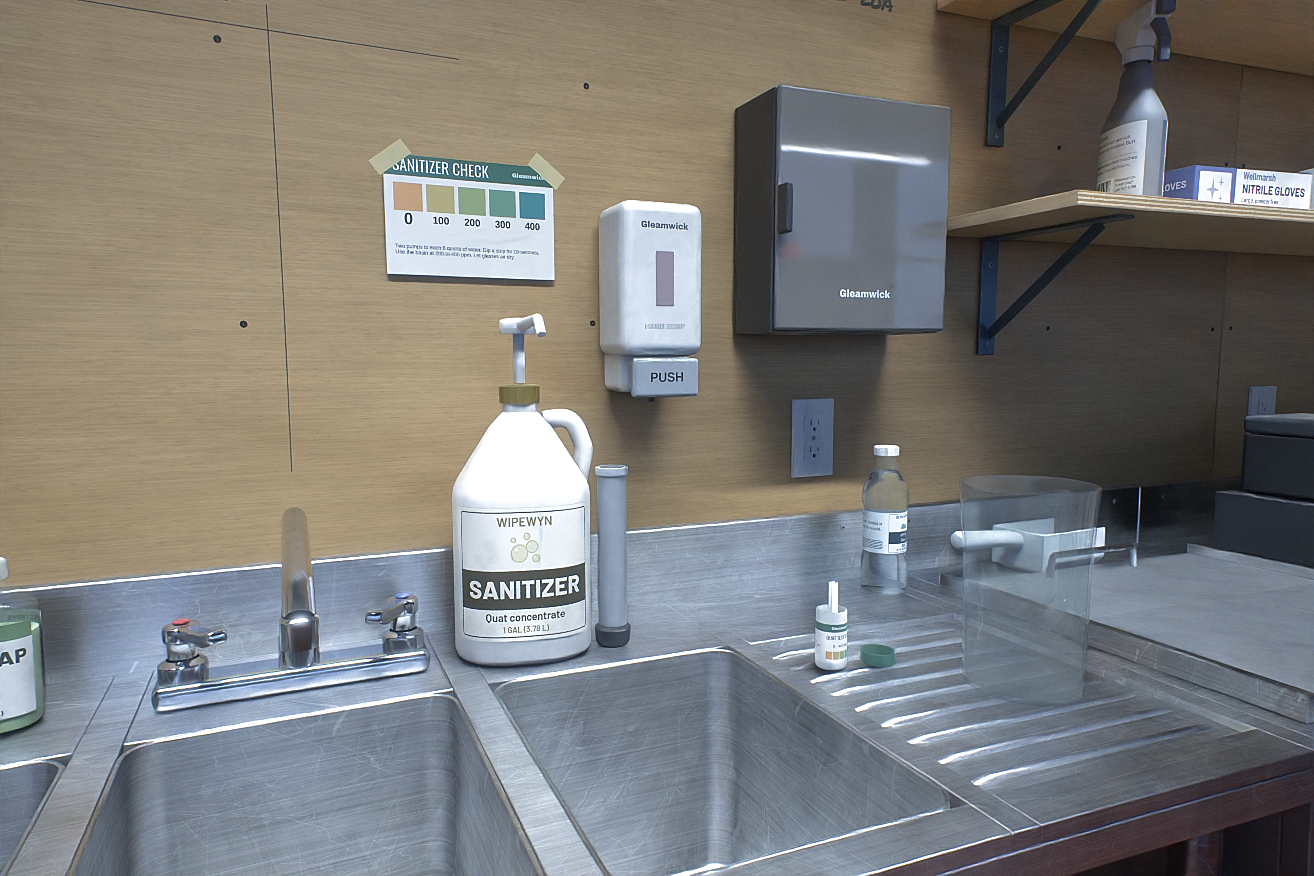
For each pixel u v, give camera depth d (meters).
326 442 0.973
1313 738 0.744
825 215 1.075
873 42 1.218
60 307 0.864
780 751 0.859
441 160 0.991
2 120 0.834
